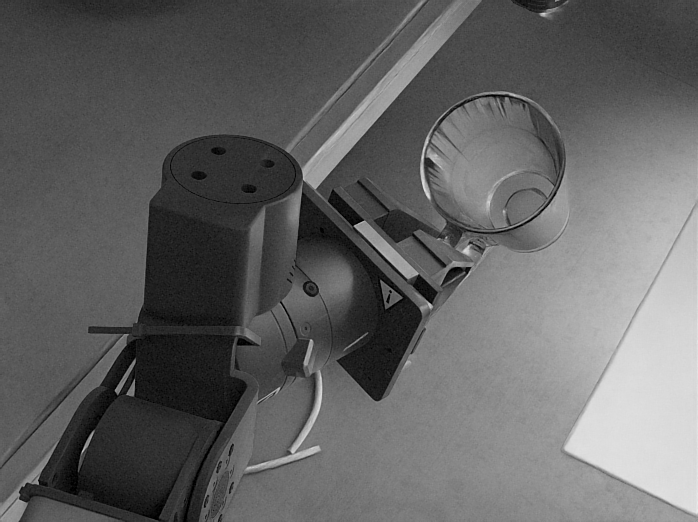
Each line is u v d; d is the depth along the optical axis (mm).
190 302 570
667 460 950
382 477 941
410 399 977
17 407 761
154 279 569
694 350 1002
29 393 766
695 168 1102
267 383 622
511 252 1053
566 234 1063
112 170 859
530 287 1034
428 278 657
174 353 588
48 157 865
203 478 539
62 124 881
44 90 898
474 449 954
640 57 1303
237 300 563
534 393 980
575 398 978
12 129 878
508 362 995
